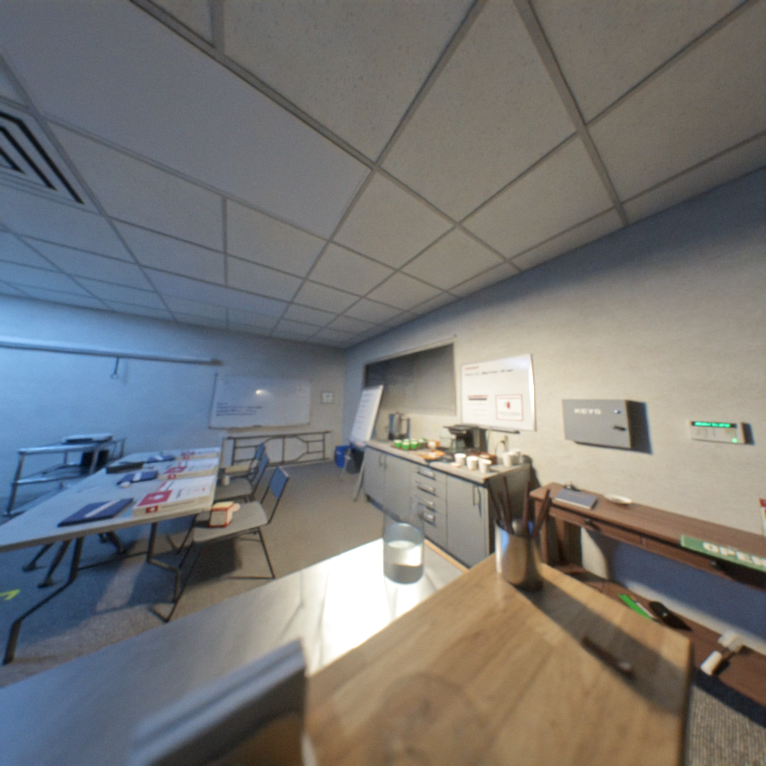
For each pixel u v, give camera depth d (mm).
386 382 3490
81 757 284
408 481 1948
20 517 1062
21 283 2254
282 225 1446
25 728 308
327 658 398
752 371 1020
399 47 712
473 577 443
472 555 1405
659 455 1213
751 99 817
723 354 1085
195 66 756
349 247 1641
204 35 695
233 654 401
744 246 1068
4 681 890
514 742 228
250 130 933
